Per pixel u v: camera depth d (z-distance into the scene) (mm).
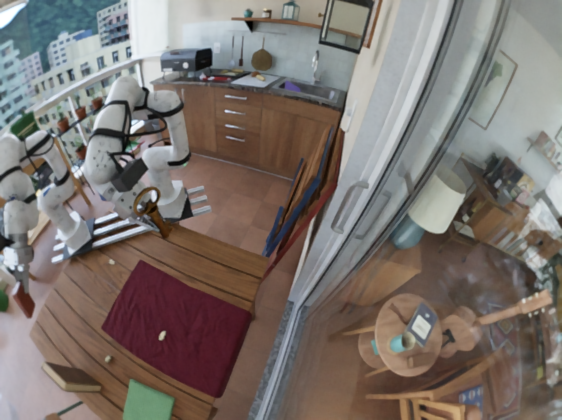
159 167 611
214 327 573
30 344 632
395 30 270
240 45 1660
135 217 393
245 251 762
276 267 1547
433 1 181
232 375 1025
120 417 309
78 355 381
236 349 548
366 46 620
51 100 991
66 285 514
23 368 465
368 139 476
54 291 478
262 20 1280
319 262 897
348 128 716
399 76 340
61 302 466
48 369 214
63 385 212
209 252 737
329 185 622
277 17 1383
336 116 1502
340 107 1416
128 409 333
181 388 432
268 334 1228
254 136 1849
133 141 2307
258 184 2085
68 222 536
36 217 306
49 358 317
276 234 924
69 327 426
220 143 2005
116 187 319
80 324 451
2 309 596
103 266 610
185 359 492
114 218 743
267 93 1473
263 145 1897
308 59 1643
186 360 490
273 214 1865
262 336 1215
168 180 692
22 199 274
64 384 215
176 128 513
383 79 359
